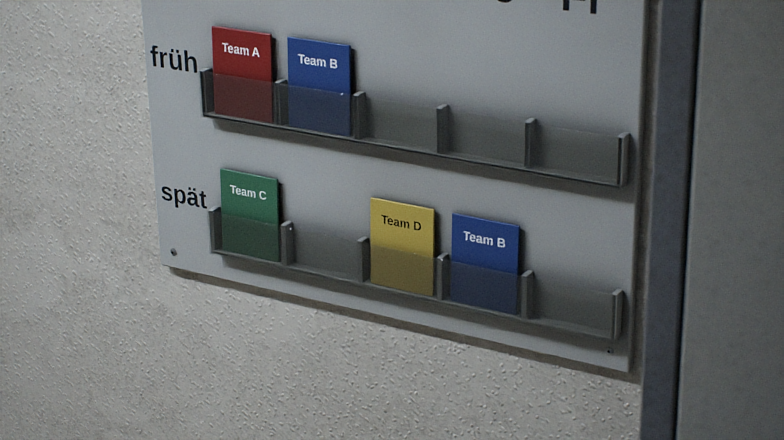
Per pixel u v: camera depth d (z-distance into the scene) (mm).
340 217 1560
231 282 1677
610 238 1415
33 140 1755
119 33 1640
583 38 1362
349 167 1534
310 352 1655
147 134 1667
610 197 1401
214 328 1712
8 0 1703
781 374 826
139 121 1667
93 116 1697
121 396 1822
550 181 1426
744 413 845
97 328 1804
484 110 1436
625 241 1408
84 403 1858
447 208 1492
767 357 827
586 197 1413
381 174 1518
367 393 1634
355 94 1486
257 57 1536
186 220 1664
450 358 1565
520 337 1500
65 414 1881
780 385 829
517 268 1466
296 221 1590
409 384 1602
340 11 1479
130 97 1662
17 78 1735
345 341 1626
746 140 793
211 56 1574
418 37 1445
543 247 1453
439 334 1562
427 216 1498
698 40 792
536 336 1490
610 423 1496
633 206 1393
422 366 1586
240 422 1740
